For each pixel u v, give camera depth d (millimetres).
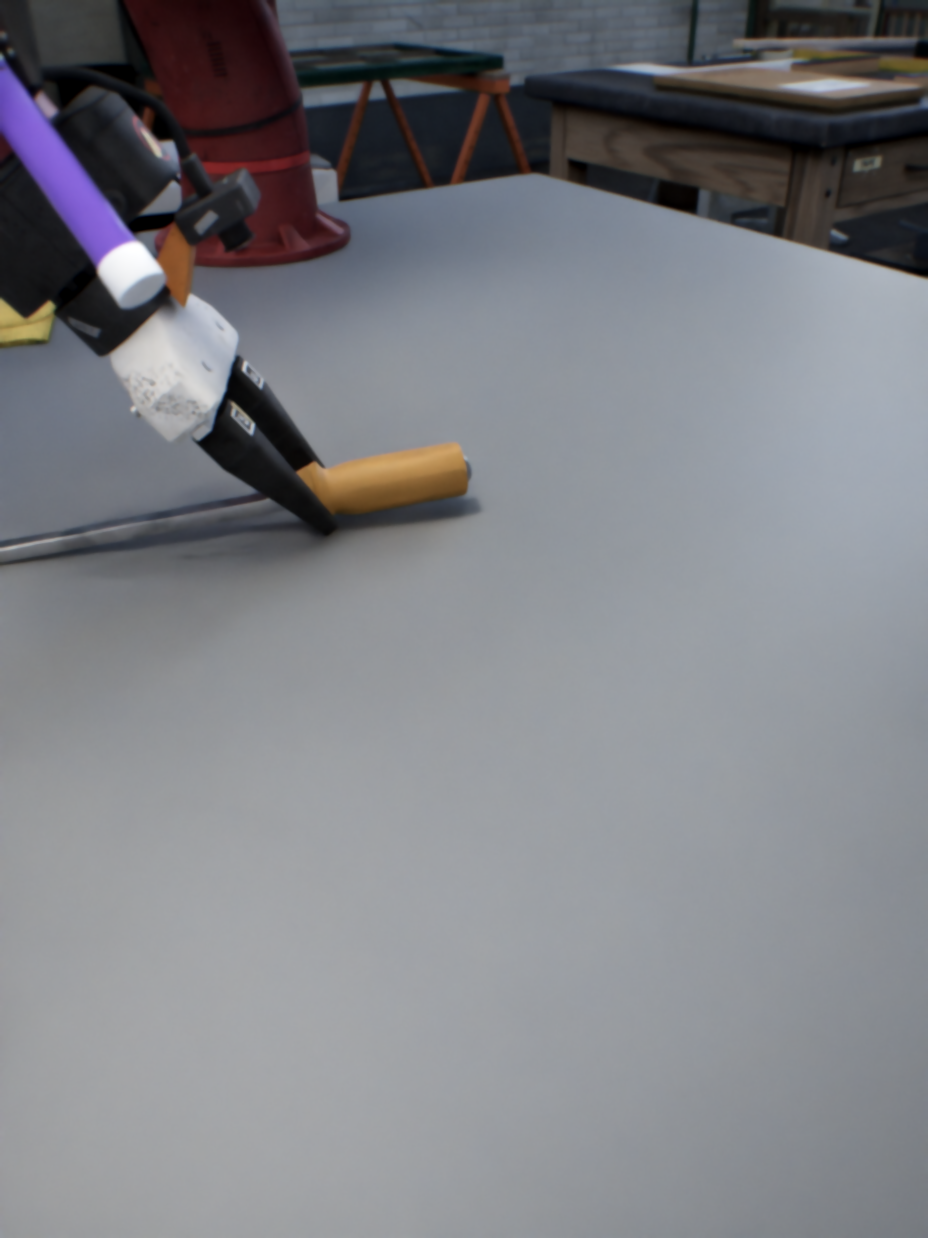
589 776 414
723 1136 290
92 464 657
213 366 511
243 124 997
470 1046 314
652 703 452
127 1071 308
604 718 444
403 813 397
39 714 448
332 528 568
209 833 389
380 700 455
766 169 2114
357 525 587
